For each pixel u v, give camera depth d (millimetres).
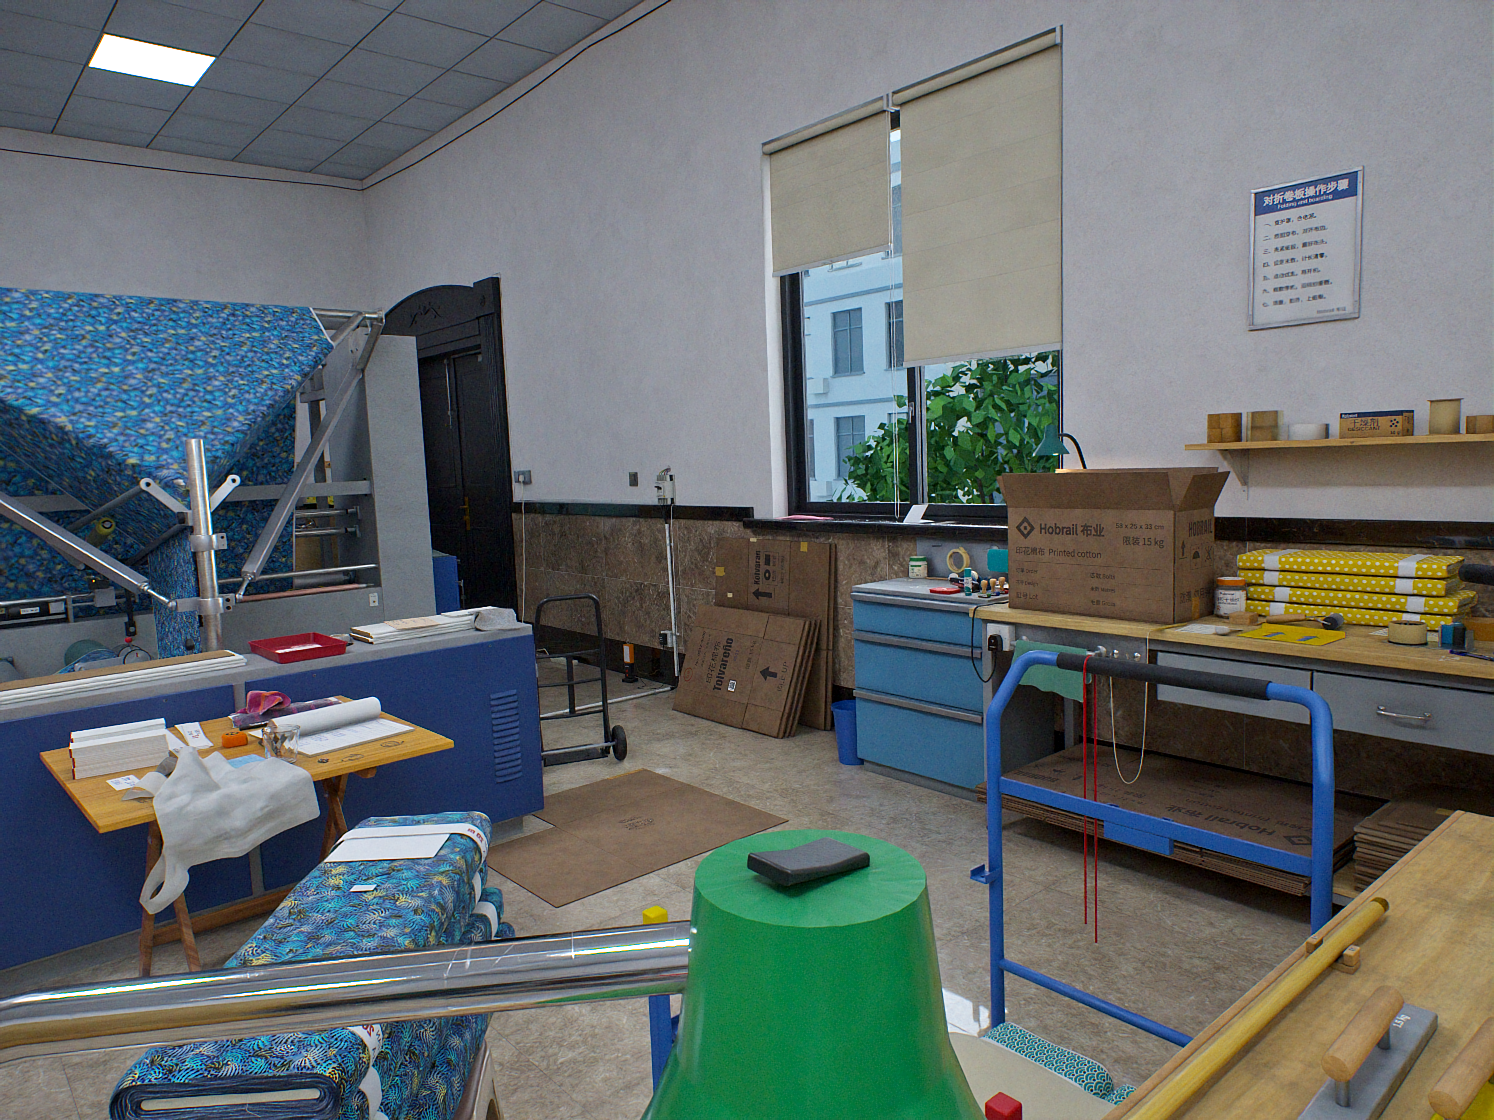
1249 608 3129
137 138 7535
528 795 3651
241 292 8244
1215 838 1650
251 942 1309
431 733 2661
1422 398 2976
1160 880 3107
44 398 3378
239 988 176
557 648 6994
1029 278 3957
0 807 2634
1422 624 2645
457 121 7372
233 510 4710
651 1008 1456
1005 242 4025
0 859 2641
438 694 3402
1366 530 3094
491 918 1698
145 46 5922
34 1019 176
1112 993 2487
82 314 3786
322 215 8624
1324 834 1513
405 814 3351
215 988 176
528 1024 2452
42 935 2710
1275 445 3089
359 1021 174
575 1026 2435
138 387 3605
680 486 5769
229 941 2956
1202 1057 882
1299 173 3164
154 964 2838
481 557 8169
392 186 8355
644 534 6058
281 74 6417
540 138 6532
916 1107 158
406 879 1484
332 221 8681
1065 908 2945
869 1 4381
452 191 7547
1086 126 3682
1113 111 3599
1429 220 2920
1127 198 3592
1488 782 2933
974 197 4117
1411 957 1084
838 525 4724
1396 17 2934
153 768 2450
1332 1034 951
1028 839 3464
